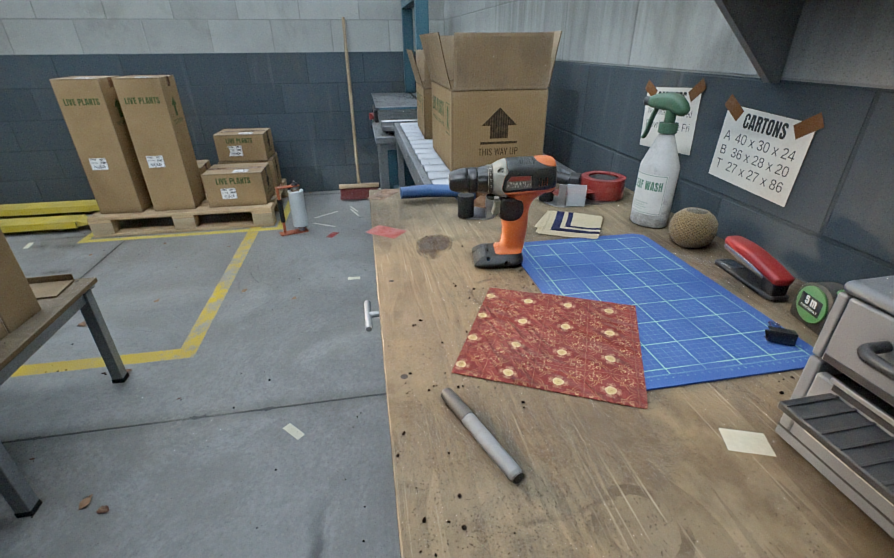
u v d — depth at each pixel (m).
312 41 3.539
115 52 3.344
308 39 3.528
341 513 1.282
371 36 3.597
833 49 0.691
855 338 0.379
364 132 3.922
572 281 0.769
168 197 3.150
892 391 0.355
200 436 1.537
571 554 0.362
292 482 1.374
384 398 1.696
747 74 0.848
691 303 0.702
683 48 1.007
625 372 0.554
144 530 1.240
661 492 0.411
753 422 0.486
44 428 1.573
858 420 0.373
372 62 3.683
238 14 3.374
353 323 2.152
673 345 0.605
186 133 3.179
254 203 3.278
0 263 1.296
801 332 0.636
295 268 2.683
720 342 0.611
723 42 0.896
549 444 0.461
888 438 0.354
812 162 0.739
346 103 3.789
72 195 3.734
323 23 3.497
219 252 2.895
